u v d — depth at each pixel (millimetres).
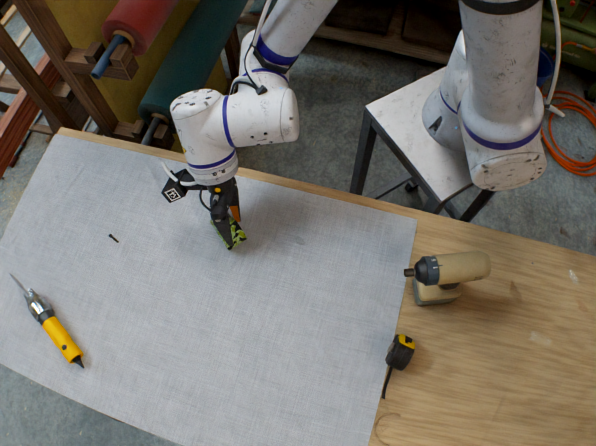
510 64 552
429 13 2109
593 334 886
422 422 834
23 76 1024
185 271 974
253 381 877
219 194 878
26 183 2042
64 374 882
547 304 921
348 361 889
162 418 847
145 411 853
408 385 866
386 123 1097
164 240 1005
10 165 2060
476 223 1900
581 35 1861
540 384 850
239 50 2332
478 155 793
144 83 1375
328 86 2217
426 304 918
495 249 978
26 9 756
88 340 913
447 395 854
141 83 1356
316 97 2190
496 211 1921
